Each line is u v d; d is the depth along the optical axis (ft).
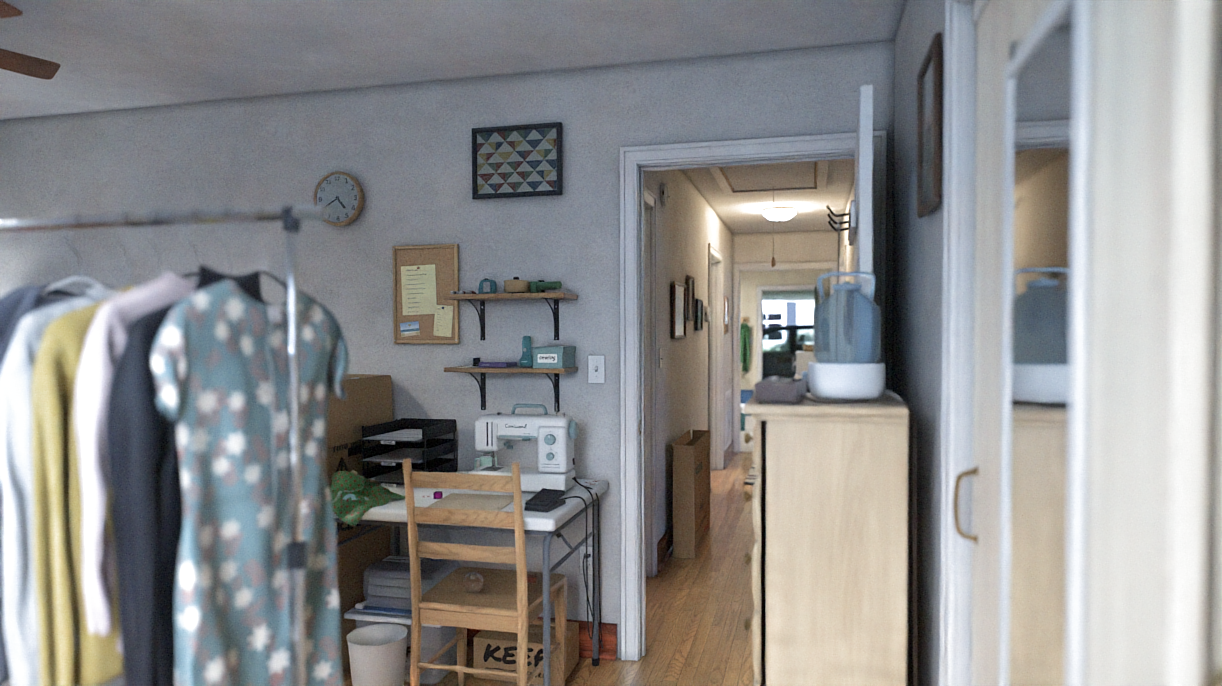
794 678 6.177
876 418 5.951
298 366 4.658
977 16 5.226
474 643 10.188
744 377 43.007
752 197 21.070
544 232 10.914
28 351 4.261
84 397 4.096
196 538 4.142
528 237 10.973
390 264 11.504
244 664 4.570
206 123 12.213
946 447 5.631
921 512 7.232
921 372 7.263
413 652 8.697
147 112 12.477
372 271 11.579
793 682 6.179
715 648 11.115
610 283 10.703
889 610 5.990
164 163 12.423
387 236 11.504
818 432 6.084
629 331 10.611
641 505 10.809
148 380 4.056
